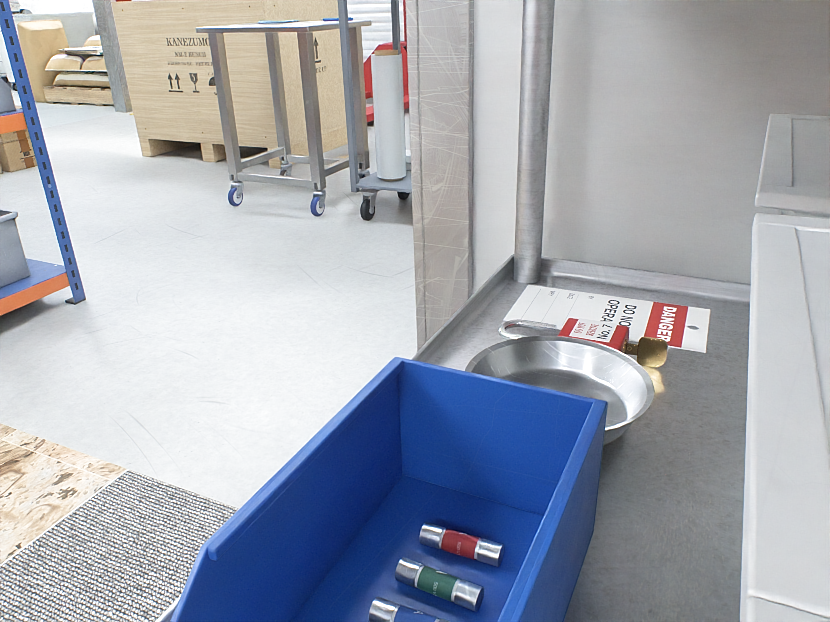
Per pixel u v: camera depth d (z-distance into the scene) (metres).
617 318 0.530
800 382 0.149
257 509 0.238
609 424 0.386
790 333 0.170
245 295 1.921
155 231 2.481
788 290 0.194
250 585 0.247
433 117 0.625
